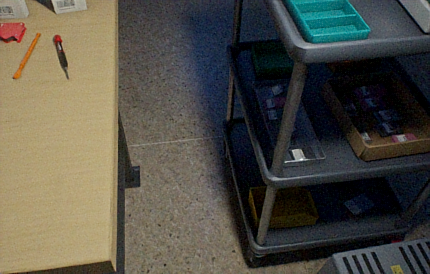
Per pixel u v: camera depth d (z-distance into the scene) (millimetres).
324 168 929
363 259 1067
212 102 1811
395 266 1053
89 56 788
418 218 1407
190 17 2296
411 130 1008
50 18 881
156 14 2315
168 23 2252
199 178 1518
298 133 1000
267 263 1291
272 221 1170
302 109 1045
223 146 1558
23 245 514
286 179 880
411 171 926
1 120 667
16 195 566
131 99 1820
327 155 955
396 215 1239
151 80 1913
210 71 1964
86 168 600
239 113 1763
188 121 1726
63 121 666
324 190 1300
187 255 1307
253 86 1102
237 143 1436
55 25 862
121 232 1143
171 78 1925
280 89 1091
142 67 1980
